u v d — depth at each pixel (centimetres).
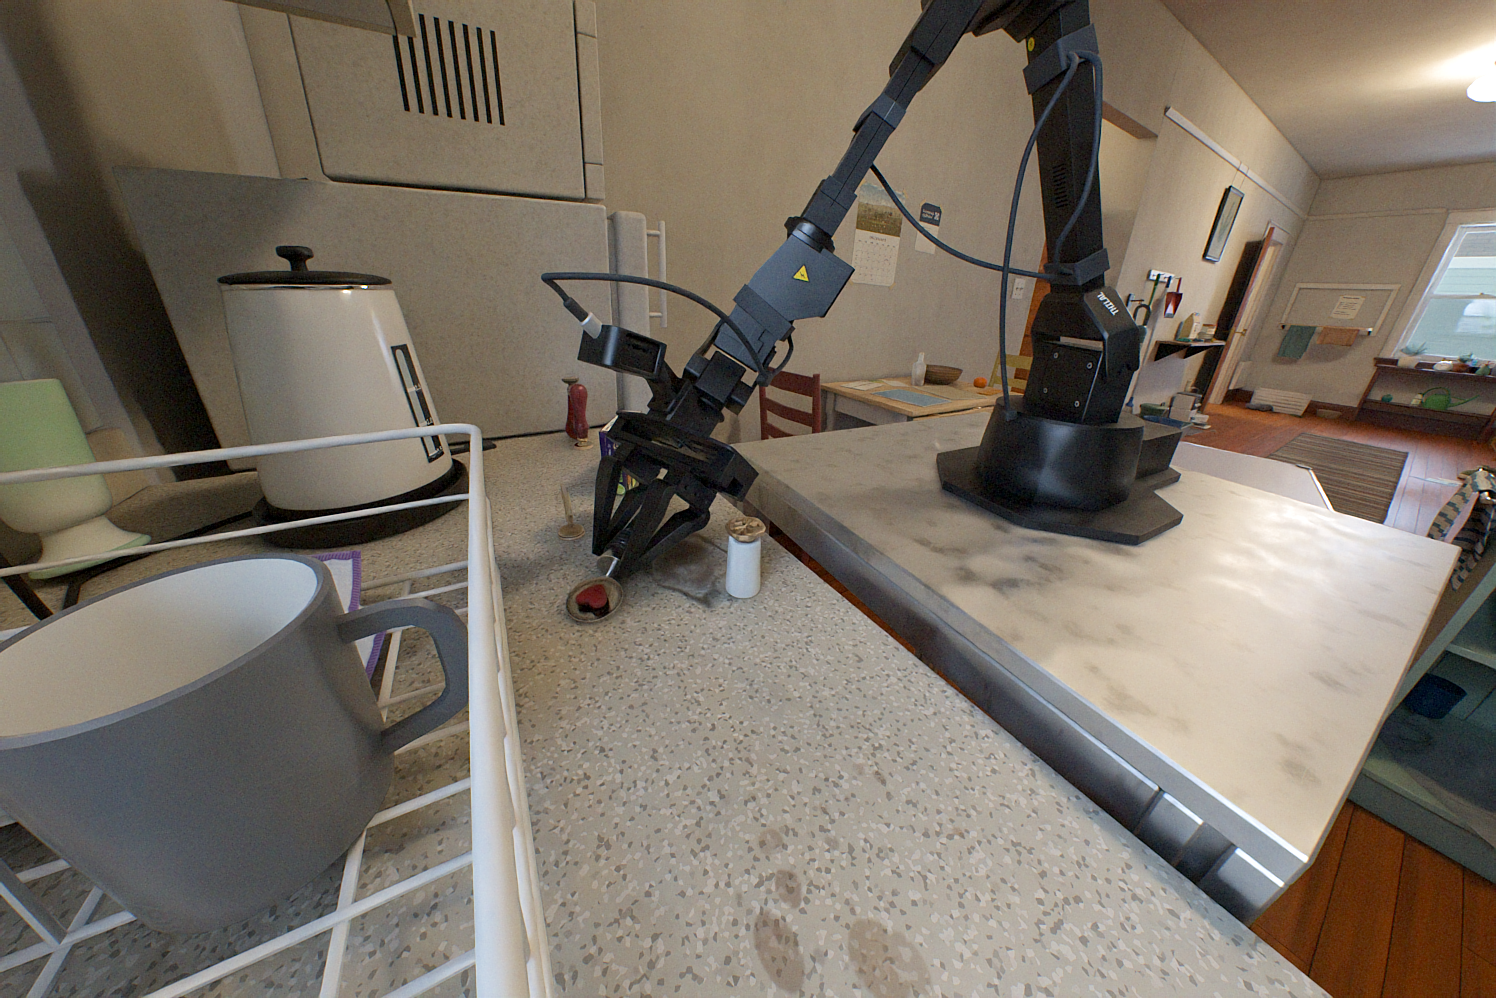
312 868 13.1
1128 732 18.2
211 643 14.9
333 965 11.8
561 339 66.8
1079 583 28.3
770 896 15.6
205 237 44.4
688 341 164.7
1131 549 32.4
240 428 51.1
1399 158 422.8
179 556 33.6
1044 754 22.0
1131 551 32.2
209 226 44.3
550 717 22.4
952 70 181.5
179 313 45.3
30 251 37.5
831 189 31.8
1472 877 83.4
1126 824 18.7
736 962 13.8
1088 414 35.8
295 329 31.7
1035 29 30.2
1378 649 22.5
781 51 144.8
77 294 41.9
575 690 24.1
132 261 49.9
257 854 11.7
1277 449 382.5
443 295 57.4
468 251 57.1
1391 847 89.4
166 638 13.9
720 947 14.2
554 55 57.6
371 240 51.7
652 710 23.1
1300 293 539.8
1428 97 306.0
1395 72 279.8
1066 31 28.1
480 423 65.0
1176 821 16.8
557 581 33.2
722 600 31.9
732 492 31.5
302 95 94.9
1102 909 15.1
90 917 12.3
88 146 45.4
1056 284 37.1
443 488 43.2
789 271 34.3
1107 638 23.5
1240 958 13.7
